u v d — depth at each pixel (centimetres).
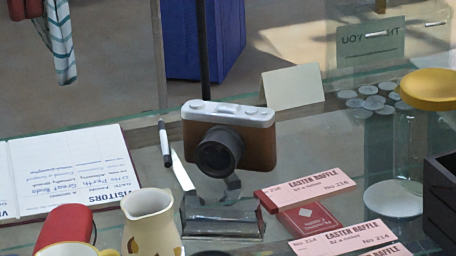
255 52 418.2
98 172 169.6
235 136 166.9
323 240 154.3
